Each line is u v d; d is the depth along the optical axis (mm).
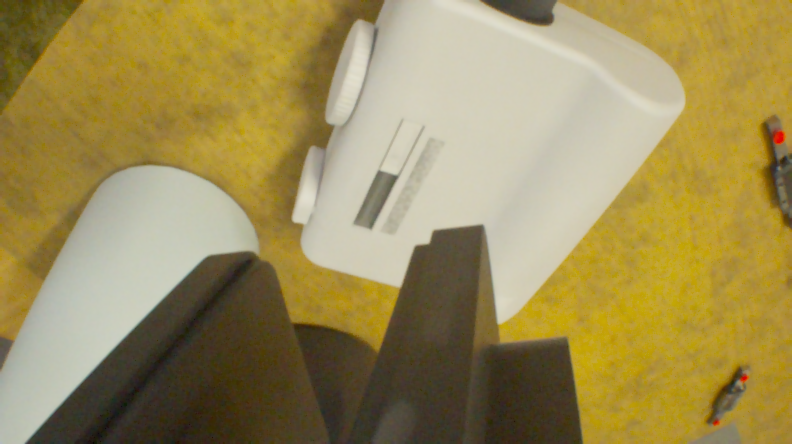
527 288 260
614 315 376
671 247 333
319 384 341
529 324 381
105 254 236
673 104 193
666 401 457
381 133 214
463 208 239
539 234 229
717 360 418
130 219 255
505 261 244
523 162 219
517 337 391
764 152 283
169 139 289
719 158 288
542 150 212
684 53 248
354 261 266
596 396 445
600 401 451
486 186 230
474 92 199
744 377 421
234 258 60
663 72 216
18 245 344
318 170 261
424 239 253
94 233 248
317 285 359
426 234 251
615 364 415
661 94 194
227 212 294
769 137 273
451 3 176
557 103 200
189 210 274
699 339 397
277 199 315
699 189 303
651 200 309
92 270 228
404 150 220
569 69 189
